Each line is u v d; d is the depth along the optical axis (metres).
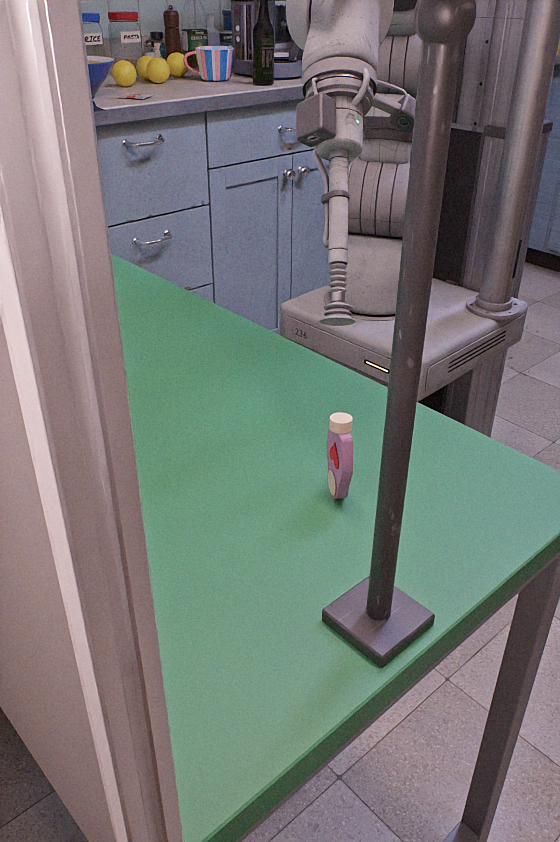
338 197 0.654
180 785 0.425
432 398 1.461
